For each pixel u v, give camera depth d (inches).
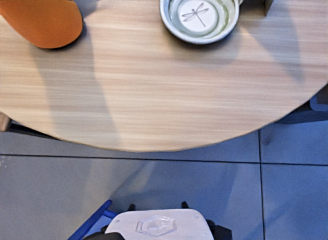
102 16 8.68
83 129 7.76
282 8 9.06
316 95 23.61
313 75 8.51
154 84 8.19
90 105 7.94
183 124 7.93
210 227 7.69
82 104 7.94
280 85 8.38
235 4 7.97
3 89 7.94
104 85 8.11
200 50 8.54
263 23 8.89
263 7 9.04
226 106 8.13
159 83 8.21
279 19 8.95
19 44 8.31
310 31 8.90
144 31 8.62
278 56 8.62
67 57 8.28
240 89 8.28
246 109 8.13
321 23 8.99
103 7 8.76
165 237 5.29
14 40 8.34
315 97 21.74
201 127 7.93
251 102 8.20
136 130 7.83
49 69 8.16
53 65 8.20
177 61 8.41
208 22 8.43
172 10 8.39
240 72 8.42
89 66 8.24
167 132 7.85
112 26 8.61
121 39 8.51
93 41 8.45
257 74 8.43
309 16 9.04
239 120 8.04
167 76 8.28
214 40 7.67
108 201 33.40
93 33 8.52
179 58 8.44
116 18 8.68
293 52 8.68
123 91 8.10
